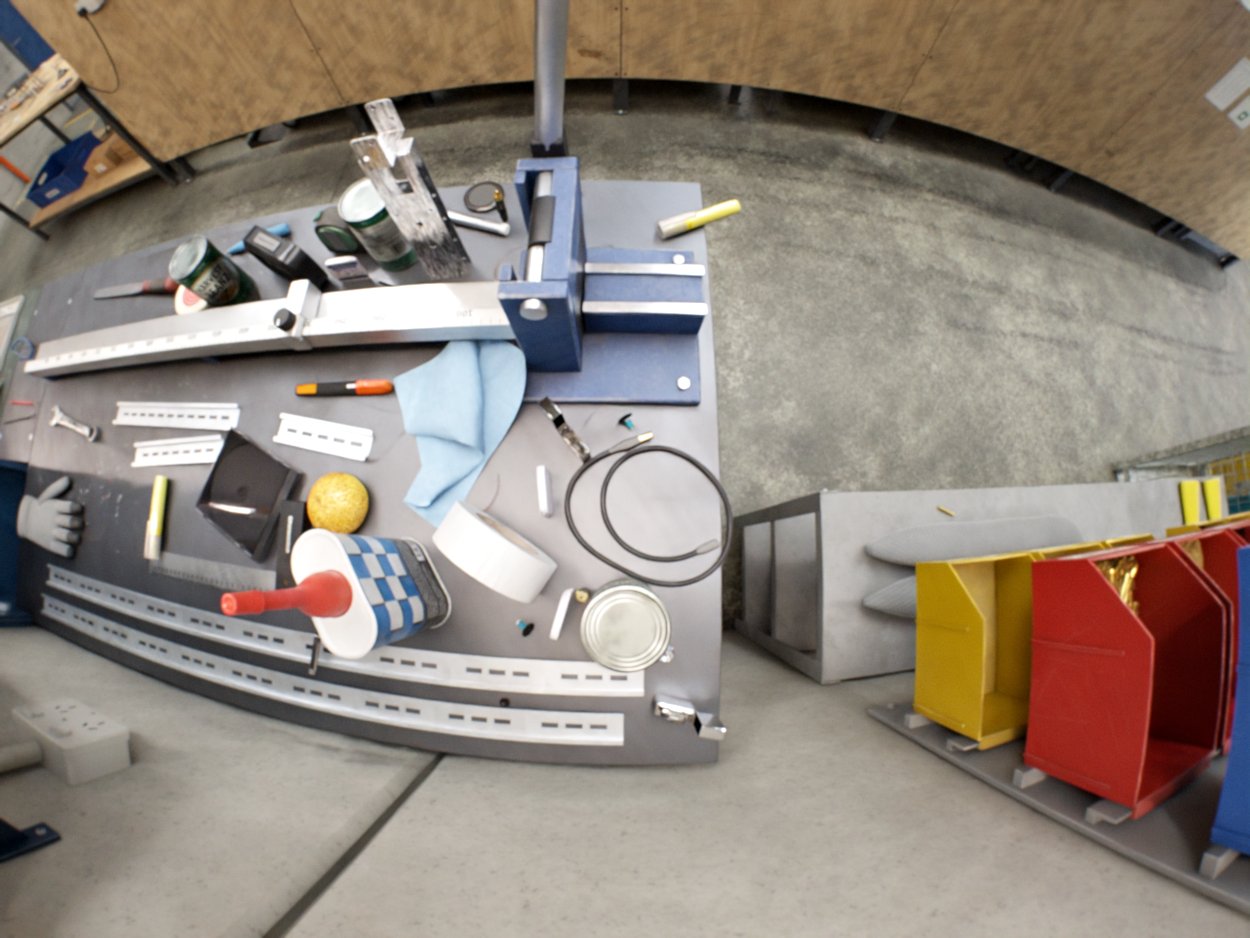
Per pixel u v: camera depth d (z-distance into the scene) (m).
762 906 0.207
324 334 0.463
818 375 1.478
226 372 0.520
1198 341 1.583
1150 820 0.145
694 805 0.352
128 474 0.485
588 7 1.245
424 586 0.419
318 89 1.442
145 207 1.738
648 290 0.475
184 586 0.452
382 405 0.508
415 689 0.436
